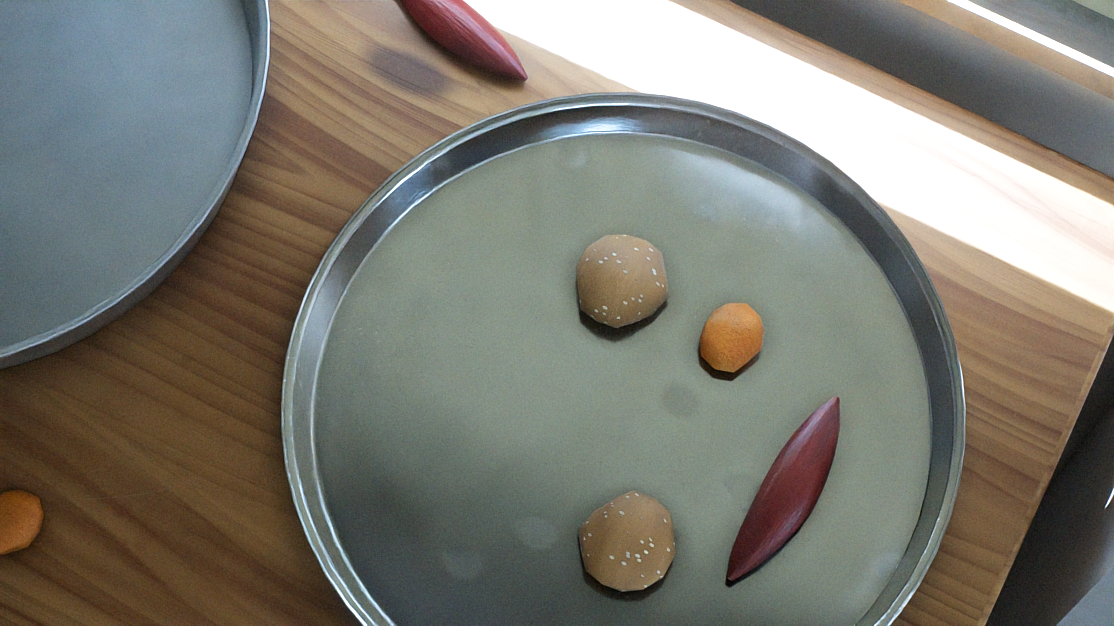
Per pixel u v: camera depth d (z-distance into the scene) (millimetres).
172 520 1016
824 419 1024
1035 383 1045
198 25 1103
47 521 1015
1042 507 1498
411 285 1056
